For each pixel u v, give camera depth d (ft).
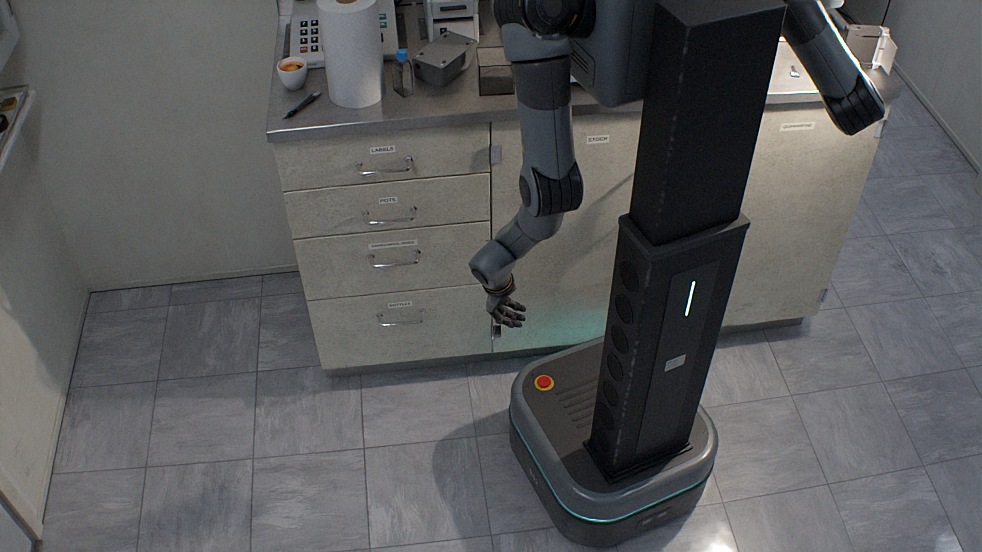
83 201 8.151
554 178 4.530
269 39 7.260
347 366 7.812
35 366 7.394
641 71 4.457
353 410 7.953
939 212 9.904
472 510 7.236
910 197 10.090
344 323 7.406
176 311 8.798
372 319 7.419
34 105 7.302
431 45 6.309
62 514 7.100
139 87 7.374
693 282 5.171
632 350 5.443
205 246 8.803
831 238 7.497
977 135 10.389
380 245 6.830
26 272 7.398
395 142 6.154
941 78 11.022
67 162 7.799
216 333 8.592
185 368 8.275
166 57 7.213
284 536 7.039
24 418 7.026
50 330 7.832
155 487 7.333
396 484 7.409
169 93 7.471
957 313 8.758
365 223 6.502
